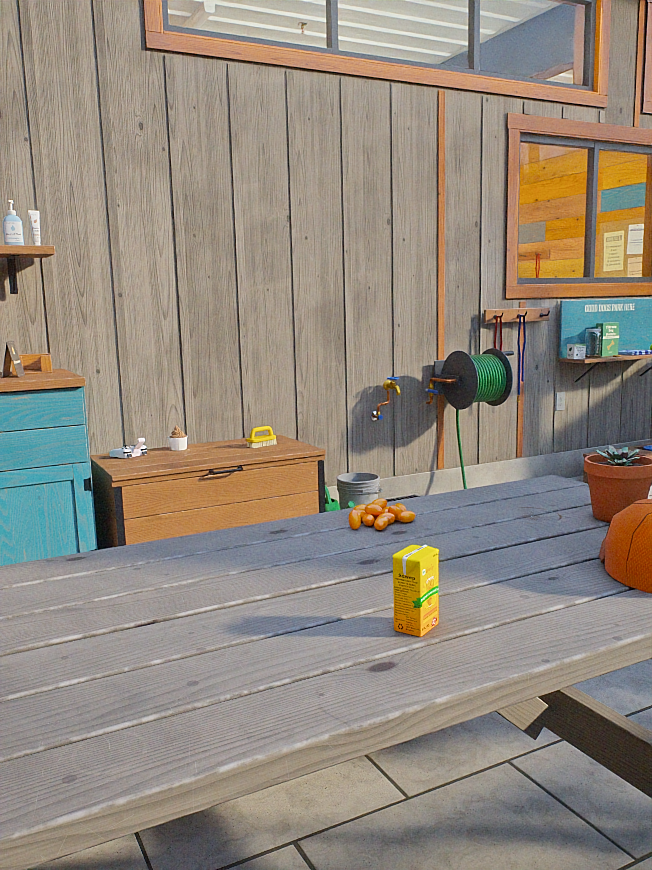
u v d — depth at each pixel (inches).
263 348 152.68
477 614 40.65
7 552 114.94
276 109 146.64
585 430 197.81
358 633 38.69
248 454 133.26
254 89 144.07
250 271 149.02
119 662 36.16
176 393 145.73
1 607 43.31
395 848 64.79
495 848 64.48
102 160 133.38
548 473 193.59
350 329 160.96
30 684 34.24
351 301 160.08
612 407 201.18
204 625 40.12
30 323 131.85
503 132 172.02
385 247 162.25
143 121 135.60
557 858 63.14
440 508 61.63
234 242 146.66
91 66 130.33
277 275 151.77
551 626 38.89
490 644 37.04
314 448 137.24
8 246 118.91
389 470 171.16
